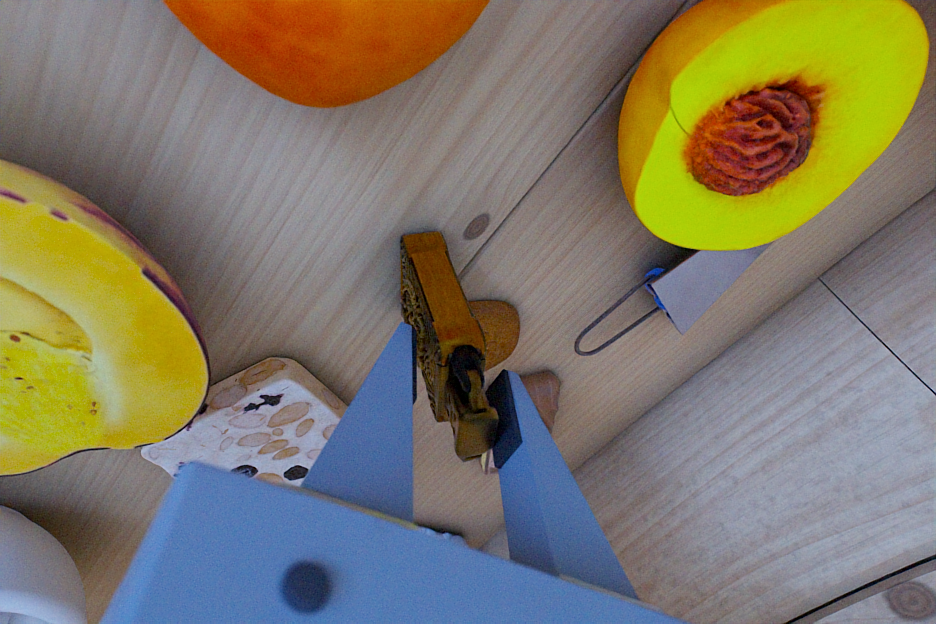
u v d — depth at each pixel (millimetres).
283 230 187
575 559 142
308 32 107
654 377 313
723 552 294
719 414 311
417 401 271
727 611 287
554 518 149
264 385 216
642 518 330
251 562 77
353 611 79
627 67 180
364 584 83
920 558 244
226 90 153
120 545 286
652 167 167
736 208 183
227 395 220
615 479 347
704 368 323
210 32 113
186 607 69
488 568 97
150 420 176
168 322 153
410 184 187
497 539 405
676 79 148
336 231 192
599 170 204
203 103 154
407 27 112
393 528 93
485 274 224
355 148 174
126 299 145
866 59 153
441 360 169
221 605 71
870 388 265
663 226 184
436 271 188
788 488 279
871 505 255
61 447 174
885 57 153
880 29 148
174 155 161
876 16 145
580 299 251
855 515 258
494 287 231
